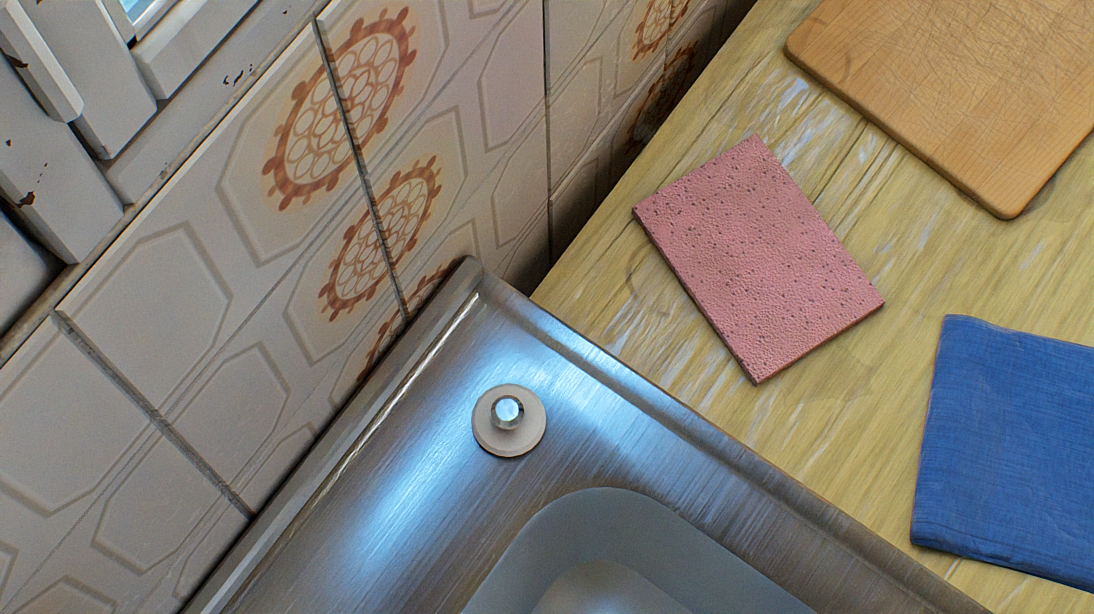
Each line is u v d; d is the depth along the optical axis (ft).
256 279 2.228
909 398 3.372
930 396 3.358
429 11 2.214
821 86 3.686
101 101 1.627
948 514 3.226
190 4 1.687
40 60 1.428
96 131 1.653
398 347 2.998
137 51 1.661
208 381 2.296
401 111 2.344
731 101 3.672
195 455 2.445
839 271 3.455
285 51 1.903
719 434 2.994
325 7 1.936
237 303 2.219
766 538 2.925
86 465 2.081
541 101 2.961
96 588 2.387
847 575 2.895
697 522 2.942
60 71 1.474
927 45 3.675
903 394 3.376
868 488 3.293
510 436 2.972
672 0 3.412
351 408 2.949
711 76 3.700
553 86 2.966
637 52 3.386
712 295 3.435
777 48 3.729
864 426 3.348
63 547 2.178
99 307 1.849
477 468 2.986
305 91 2.007
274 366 2.510
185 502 2.513
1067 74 3.639
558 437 3.009
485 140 2.794
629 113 3.642
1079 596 3.196
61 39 1.500
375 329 2.878
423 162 2.569
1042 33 3.685
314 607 2.883
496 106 2.736
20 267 1.710
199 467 2.493
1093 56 3.658
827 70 3.651
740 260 3.468
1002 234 3.526
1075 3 3.717
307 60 1.959
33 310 1.752
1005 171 3.539
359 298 2.690
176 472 2.399
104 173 1.733
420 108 2.406
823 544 2.919
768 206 3.521
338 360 2.793
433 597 2.887
